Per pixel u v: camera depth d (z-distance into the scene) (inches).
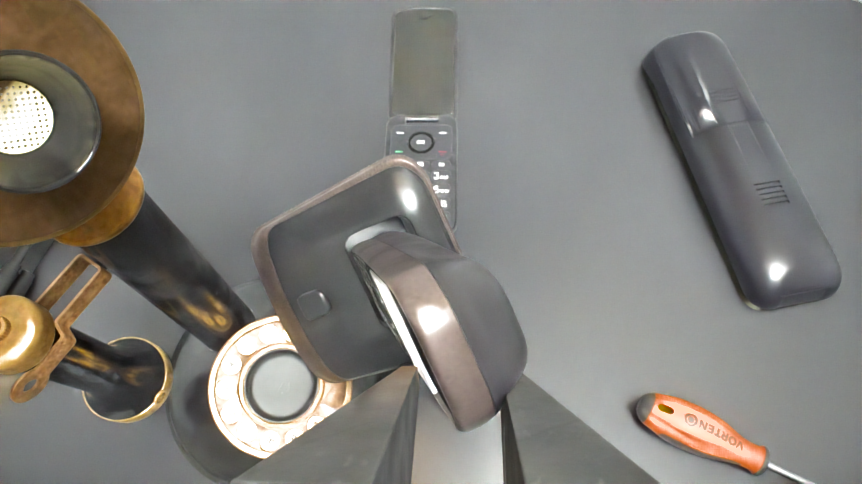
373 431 5.09
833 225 16.54
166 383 12.84
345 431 5.09
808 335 15.16
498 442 14.31
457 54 18.84
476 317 5.97
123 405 12.19
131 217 9.02
